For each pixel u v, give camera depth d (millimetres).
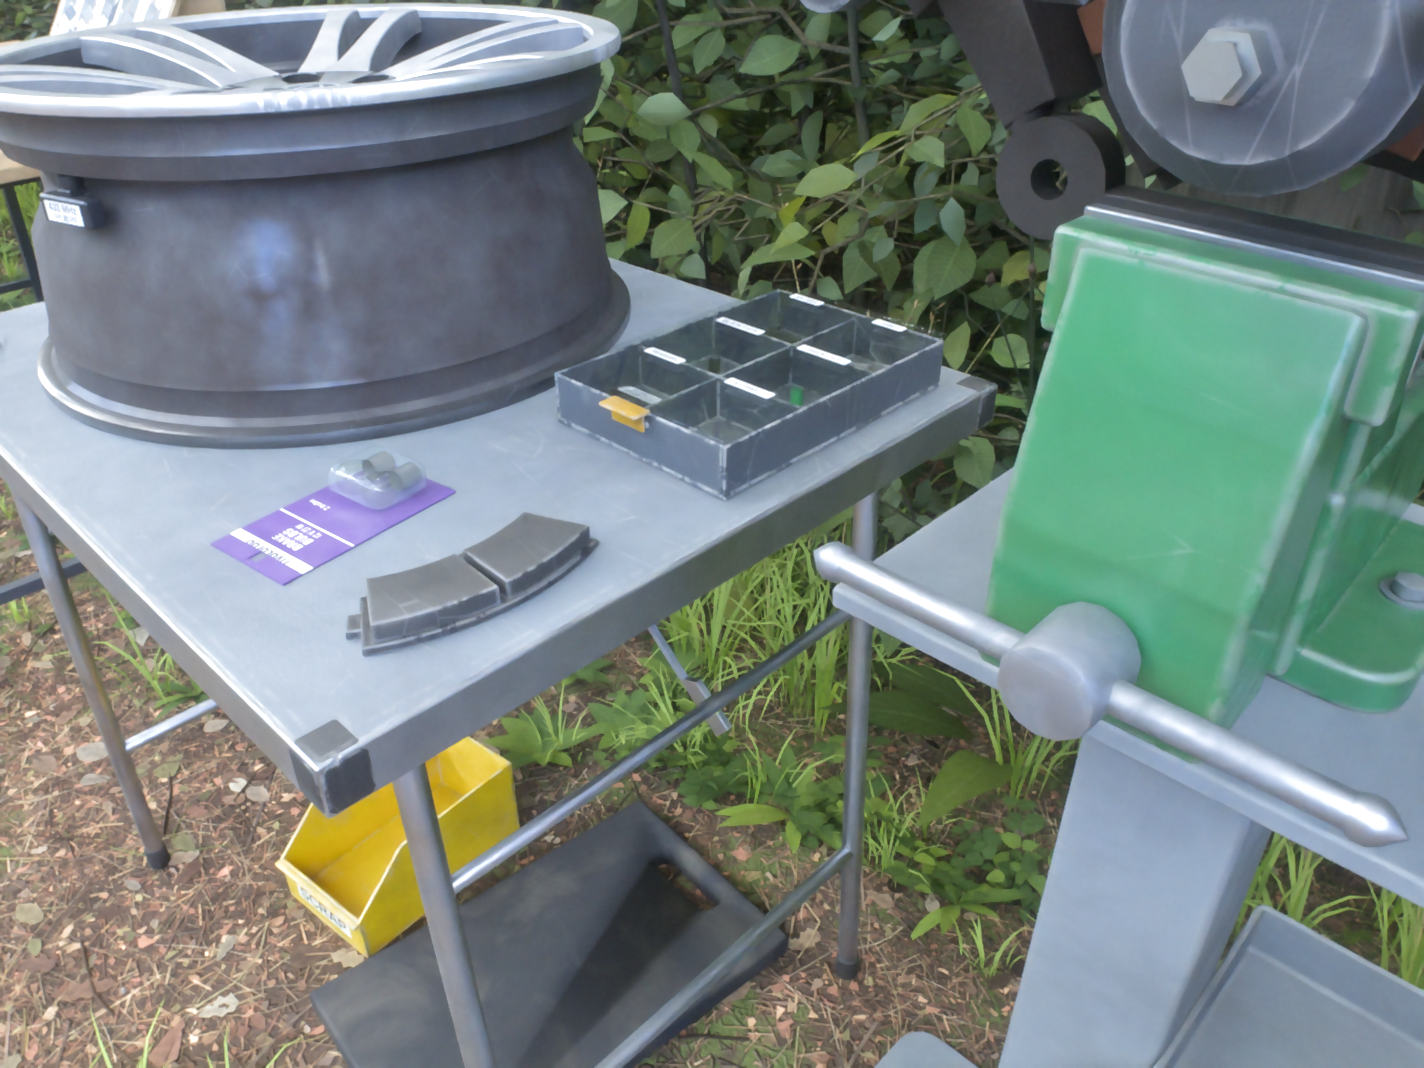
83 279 763
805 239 1810
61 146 696
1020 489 330
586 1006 1138
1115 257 303
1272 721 381
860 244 1383
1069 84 333
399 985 1157
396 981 1162
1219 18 246
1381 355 268
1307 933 611
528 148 822
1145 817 491
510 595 604
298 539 667
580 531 643
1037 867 1278
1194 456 294
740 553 690
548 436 789
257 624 596
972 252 1485
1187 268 293
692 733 1492
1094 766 500
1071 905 545
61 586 1091
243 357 756
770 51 1631
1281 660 368
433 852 660
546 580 622
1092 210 326
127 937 1237
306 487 726
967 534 487
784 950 1221
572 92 815
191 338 752
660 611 651
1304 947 616
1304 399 274
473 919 1232
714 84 1850
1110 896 524
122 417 790
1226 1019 602
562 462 755
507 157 804
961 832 1341
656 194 1707
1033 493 327
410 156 723
